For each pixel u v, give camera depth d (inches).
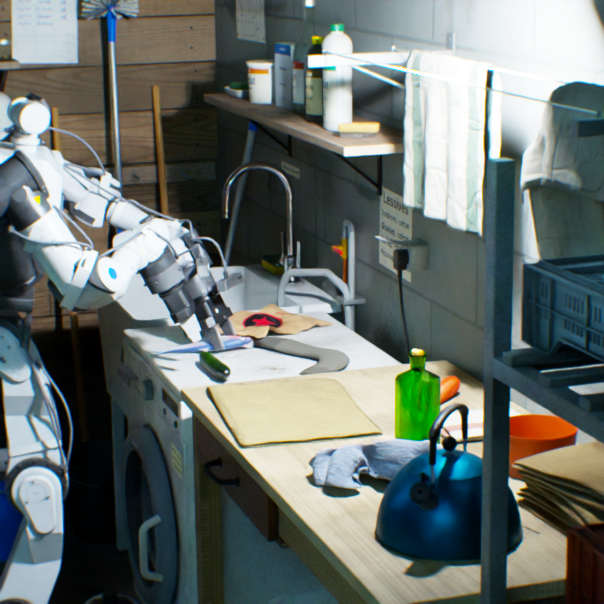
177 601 150.42
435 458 101.14
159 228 141.32
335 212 171.26
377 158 157.49
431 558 100.74
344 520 107.50
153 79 208.26
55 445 142.84
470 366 141.10
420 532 100.92
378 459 114.02
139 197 211.20
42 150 140.24
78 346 204.37
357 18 159.79
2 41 194.36
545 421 118.81
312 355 149.93
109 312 176.94
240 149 203.41
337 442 123.26
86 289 132.56
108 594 156.30
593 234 108.60
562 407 80.36
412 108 132.49
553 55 121.15
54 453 143.30
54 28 202.53
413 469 103.19
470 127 122.59
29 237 129.83
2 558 189.52
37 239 129.91
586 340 81.61
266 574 147.87
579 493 103.07
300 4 176.02
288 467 117.95
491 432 88.90
